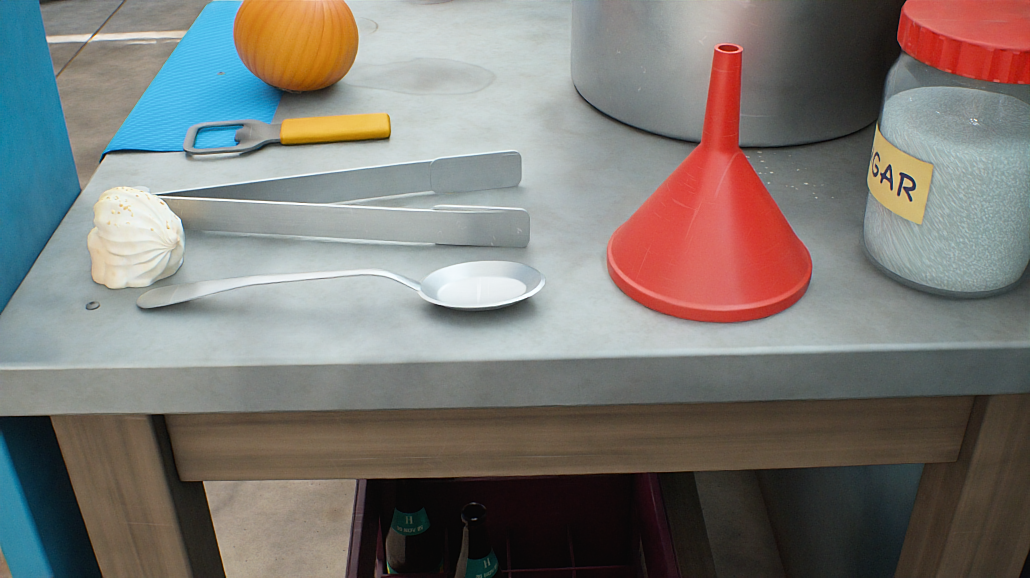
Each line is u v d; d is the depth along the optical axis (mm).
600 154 626
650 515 1044
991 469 537
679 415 526
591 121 665
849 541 1188
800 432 535
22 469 512
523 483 1164
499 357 463
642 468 544
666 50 611
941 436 540
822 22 590
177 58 755
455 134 650
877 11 605
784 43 593
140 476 520
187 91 706
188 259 530
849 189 591
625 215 565
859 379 476
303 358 462
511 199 580
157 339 472
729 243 481
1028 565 646
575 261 527
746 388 477
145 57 3148
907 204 486
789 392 479
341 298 500
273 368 462
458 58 757
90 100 2880
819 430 535
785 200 579
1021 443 528
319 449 531
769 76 603
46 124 549
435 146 636
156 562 552
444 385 470
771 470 1542
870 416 531
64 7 3576
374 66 745
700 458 542
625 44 628
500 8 849
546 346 468
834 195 585
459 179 583
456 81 721
